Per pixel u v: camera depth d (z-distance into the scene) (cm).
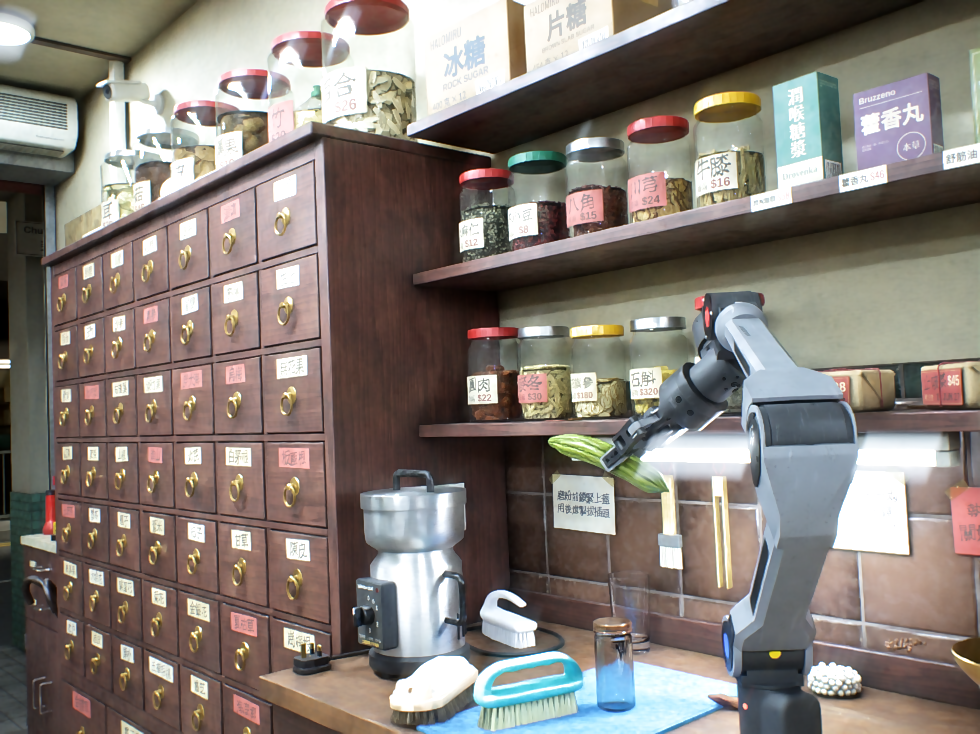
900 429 102.2
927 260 121.5
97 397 244.1
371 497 140.5
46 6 290.8
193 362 199.5
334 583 156.6
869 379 113.1
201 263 195.7
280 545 170.2
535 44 150.3
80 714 254.9
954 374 101.5
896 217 123.8
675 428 116.2
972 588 117.4
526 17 151.9
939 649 120.4
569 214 149.0
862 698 121.3
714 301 103.6
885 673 124.0
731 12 122.4
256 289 177.2
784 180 121.2
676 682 130.2
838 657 129.0
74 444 258.4
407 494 140.7
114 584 234.9
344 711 125.9
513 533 181.7
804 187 110.8
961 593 118.3
